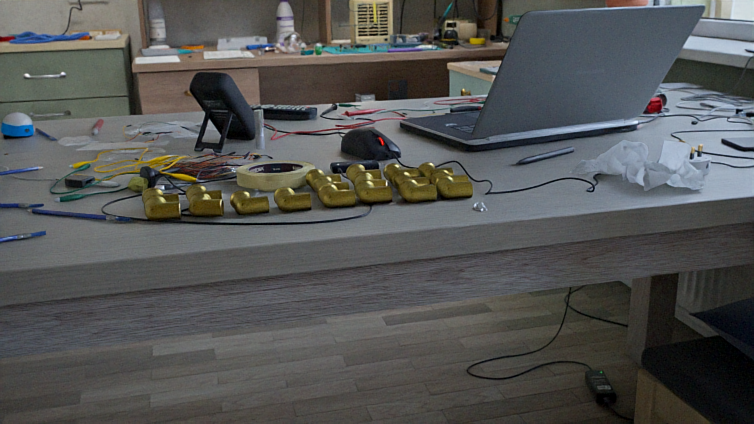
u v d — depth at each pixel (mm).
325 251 836
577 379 1991
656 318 2006
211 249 805
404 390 1954
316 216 911
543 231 900
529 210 920
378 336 2252
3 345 820
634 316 2058
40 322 824
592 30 1138
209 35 3285
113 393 1962
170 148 1299
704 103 1615
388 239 851
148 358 2142
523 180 1056
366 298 917
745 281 1859
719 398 1042
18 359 2148
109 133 1440
